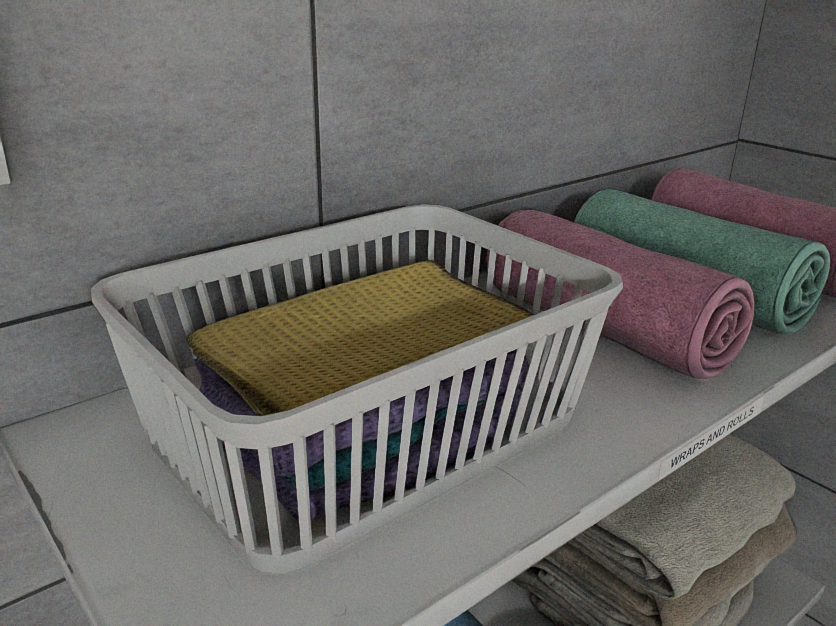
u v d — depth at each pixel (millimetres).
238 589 345
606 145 747
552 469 429
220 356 400
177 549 367
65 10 402
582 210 681
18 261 432
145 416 413
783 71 848
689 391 509
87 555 362
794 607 813
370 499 390
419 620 336
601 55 695
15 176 415
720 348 516
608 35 691
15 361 450
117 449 439
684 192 731
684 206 727
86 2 407
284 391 366
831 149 830
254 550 345
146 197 466
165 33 439
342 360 401
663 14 732
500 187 670
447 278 498
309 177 538
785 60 843
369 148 563
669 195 741
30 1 390
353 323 444
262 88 490
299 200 539
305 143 526
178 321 511
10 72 396
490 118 632
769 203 678
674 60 770
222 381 415
